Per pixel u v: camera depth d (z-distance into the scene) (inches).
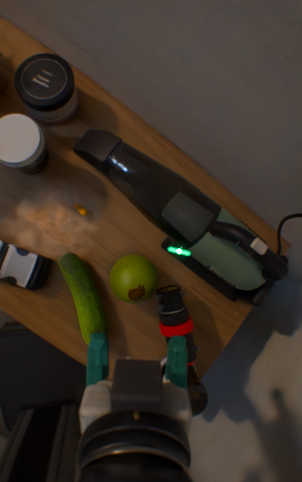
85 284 16.00
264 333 26.36
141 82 14.70
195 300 18.87
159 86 14.02
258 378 23.06
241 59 9.27
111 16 11.19
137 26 10.90
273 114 10.67
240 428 20.79
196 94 12.74
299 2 5.96
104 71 15.98
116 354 17.88
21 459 26.12
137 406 5.54
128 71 14.48
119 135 17.93
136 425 5.19
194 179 18.86
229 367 27.40
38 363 37.46
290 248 21.26
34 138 13.25
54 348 37.88
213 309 19.11
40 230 17.04
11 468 24.42
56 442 29.28
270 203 17.31
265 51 8.32
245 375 24.68
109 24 11.78
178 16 9.18
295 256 21.95
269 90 9.72
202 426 24.59
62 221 17.18
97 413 5.96
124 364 6.54
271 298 29.02
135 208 18.12
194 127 15.43
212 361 19.11
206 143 16.11
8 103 16.63
